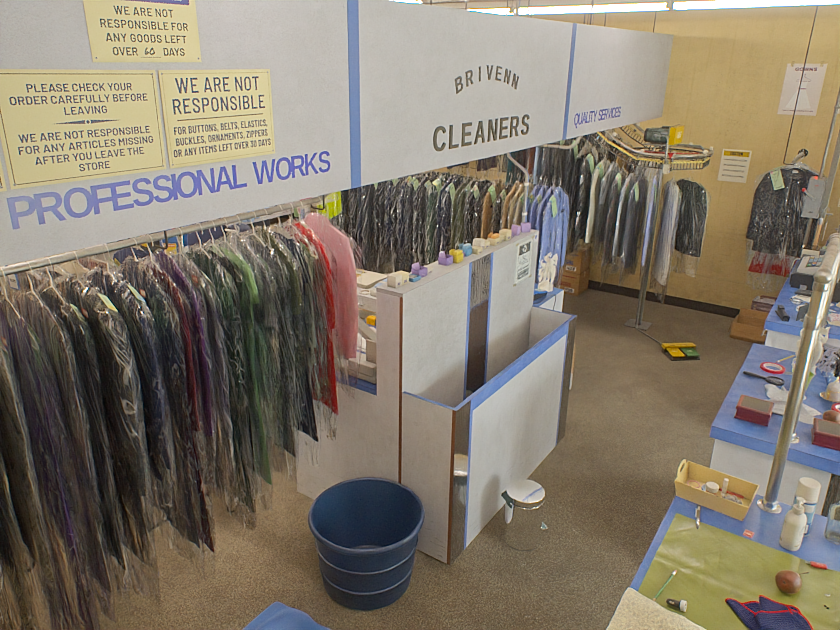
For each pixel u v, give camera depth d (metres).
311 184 2.620
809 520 2.249
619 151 5.982
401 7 2.861
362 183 2.885
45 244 1.808
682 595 2.012
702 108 6.362
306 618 2.949
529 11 5.227
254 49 2.255
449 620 3.063
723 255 6.620
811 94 5.851
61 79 1.754
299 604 3.140
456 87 3.344
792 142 6.029
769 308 6.257
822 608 1.979
